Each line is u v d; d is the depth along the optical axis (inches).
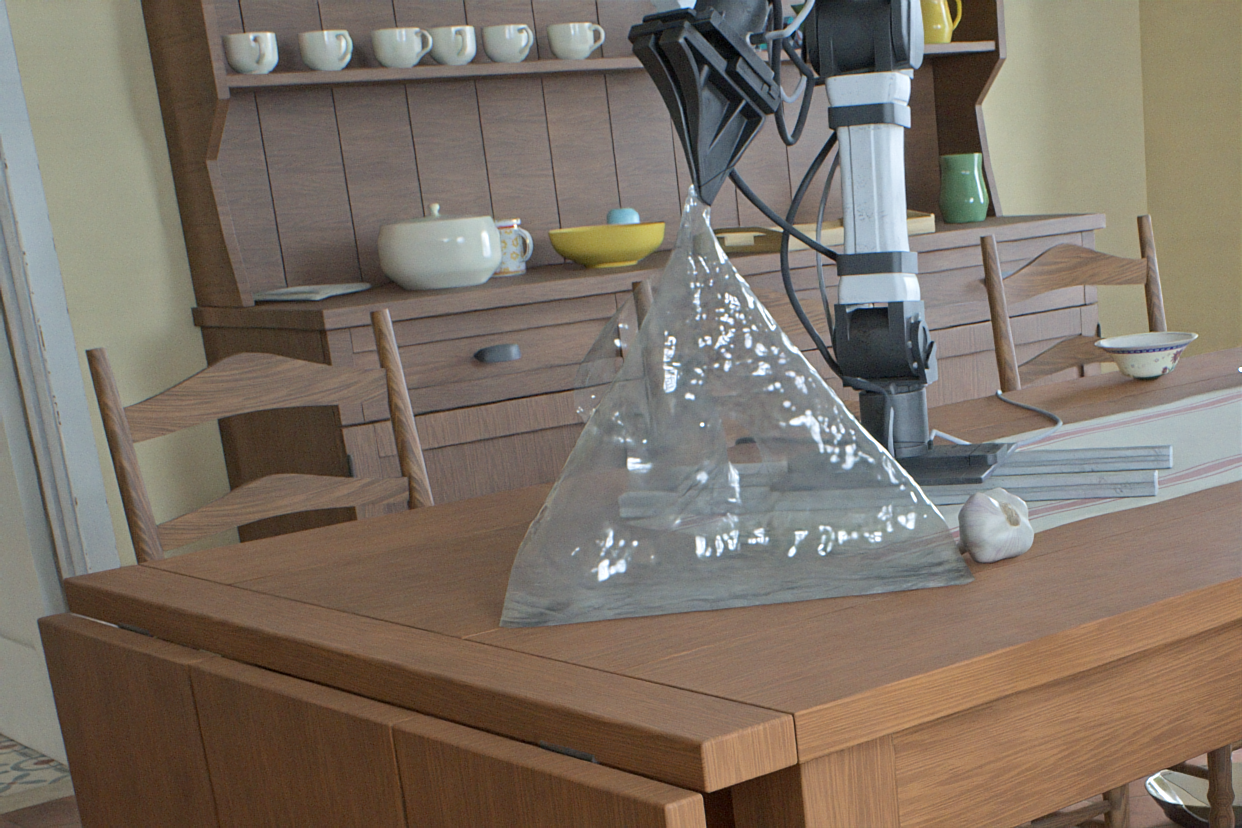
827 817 52.68
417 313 145.66
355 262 163.08
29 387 150.50
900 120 72.28
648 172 179.90
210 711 63.93
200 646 66.08
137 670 67.37
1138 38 218.78
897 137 72.85
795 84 188.83
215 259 151.30
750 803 53.82
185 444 157.18
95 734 71.78
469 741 53.04
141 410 90.30
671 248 182.95
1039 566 62.59
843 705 49.74
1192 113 216.70
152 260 152.96
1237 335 220.29
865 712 50.27
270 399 95.26
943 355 181.61
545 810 50.60
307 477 96.49
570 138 174.08
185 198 152.14
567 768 50.02
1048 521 69.12
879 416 75.10
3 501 157.46
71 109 147.15
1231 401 93.61
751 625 57.97
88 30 146.95
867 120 71.69
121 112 149.52
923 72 198.82
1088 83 214.99
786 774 52.32
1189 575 59.80
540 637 58.55
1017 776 58.83
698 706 50.00
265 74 146.72
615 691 52.00
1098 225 190.36
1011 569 62.48
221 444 159.09
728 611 59.93
